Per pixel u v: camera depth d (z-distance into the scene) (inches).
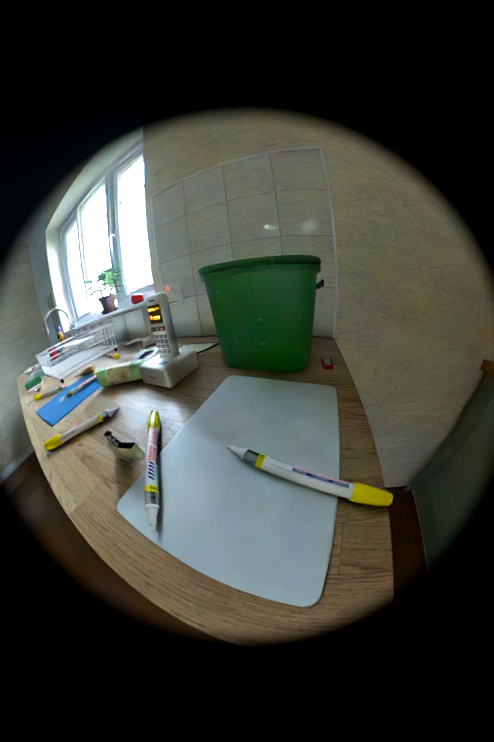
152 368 11.97
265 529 4.08
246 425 8.35
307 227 13.81
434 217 7.17
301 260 8.20
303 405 9.18
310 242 14.61
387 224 10.46
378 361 18.54
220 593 2.36
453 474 13.88
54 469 5.28
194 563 3.12
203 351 18.22
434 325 13.34
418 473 24.57
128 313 26.75
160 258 20.07
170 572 2.78
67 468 5.57
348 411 8.30
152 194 14.87
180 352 14.09
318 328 19.17
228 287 10.51
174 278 21.17
